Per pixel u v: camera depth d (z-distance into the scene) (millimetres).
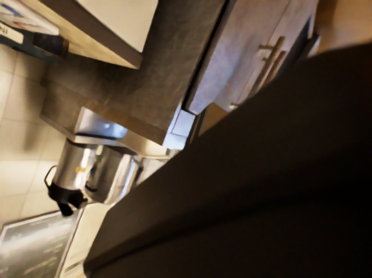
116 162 1132
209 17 464
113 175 1146
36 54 537
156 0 384
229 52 533
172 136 528
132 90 589
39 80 947
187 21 498
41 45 408
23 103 936
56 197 885
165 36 533
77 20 300
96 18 320
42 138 1059
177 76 498
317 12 1293
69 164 862
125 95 605
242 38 555
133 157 1164
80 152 855
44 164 1125
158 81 533
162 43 537
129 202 71
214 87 553
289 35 849
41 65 932
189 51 485
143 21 378
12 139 962
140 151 631
